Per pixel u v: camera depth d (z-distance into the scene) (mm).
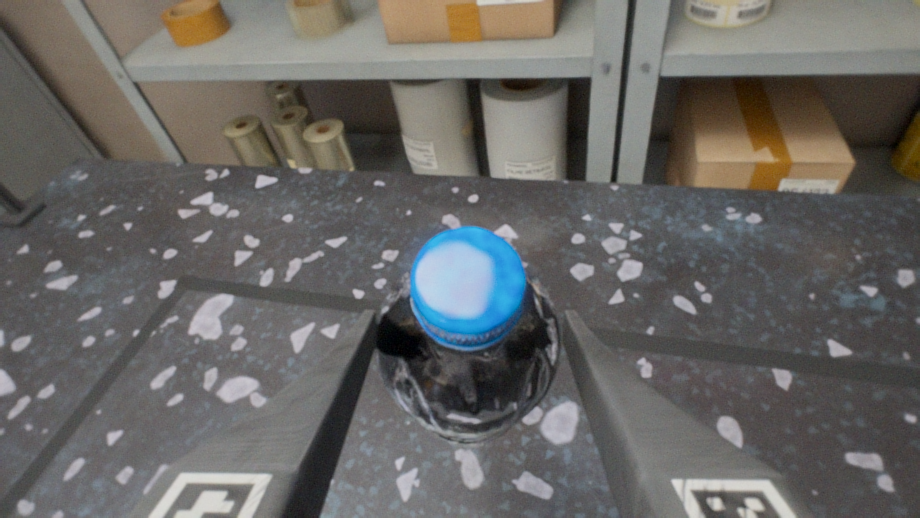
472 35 746
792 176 762
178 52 908
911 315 518
